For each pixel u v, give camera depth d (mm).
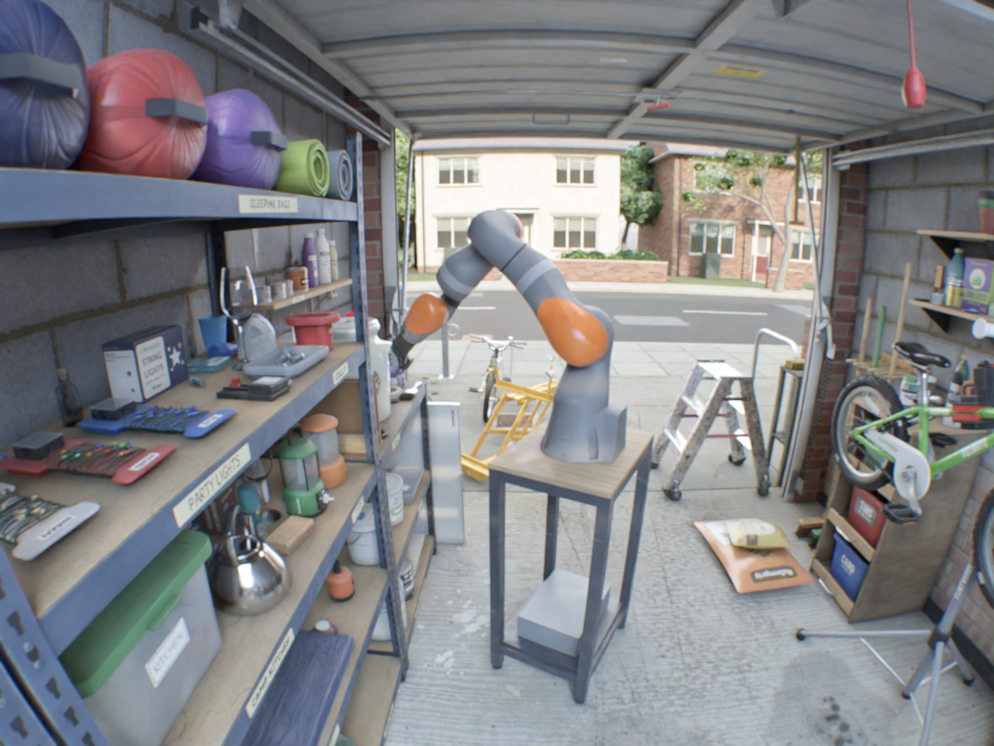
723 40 1075
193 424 676
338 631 1234
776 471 3128
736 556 2121
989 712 1103
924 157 1701
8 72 253
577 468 1409
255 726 870
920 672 1219
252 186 735
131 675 593
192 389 904
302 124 1761
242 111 665
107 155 435
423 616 1977
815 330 2448
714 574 2164
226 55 1183
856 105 1496
